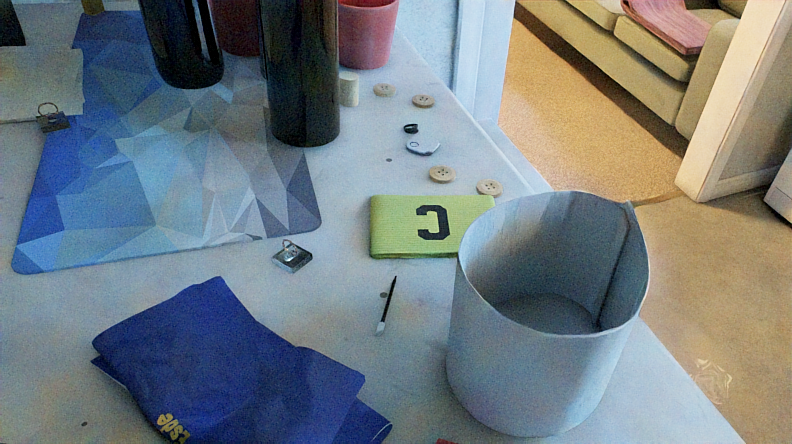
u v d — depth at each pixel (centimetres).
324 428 36.8
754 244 203.9
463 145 69.9
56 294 45.0
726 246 200.5
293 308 47.5
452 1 117.8
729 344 165.9
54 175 54.6
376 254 52.6
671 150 245.1
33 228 49.3
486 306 35.2
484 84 140.5
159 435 38.0
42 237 48.7
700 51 216.1
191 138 62.2
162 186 55.8
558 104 260.9
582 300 52.3
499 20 131.0
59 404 38.5
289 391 37.0
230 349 42.4
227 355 42.2
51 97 63.3
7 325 42.4
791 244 207.2
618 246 45.2
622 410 44.9
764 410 150.2
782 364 163.2
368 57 78.8
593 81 284.8
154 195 54.7
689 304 175.8
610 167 227.6
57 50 69.6
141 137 61.0
